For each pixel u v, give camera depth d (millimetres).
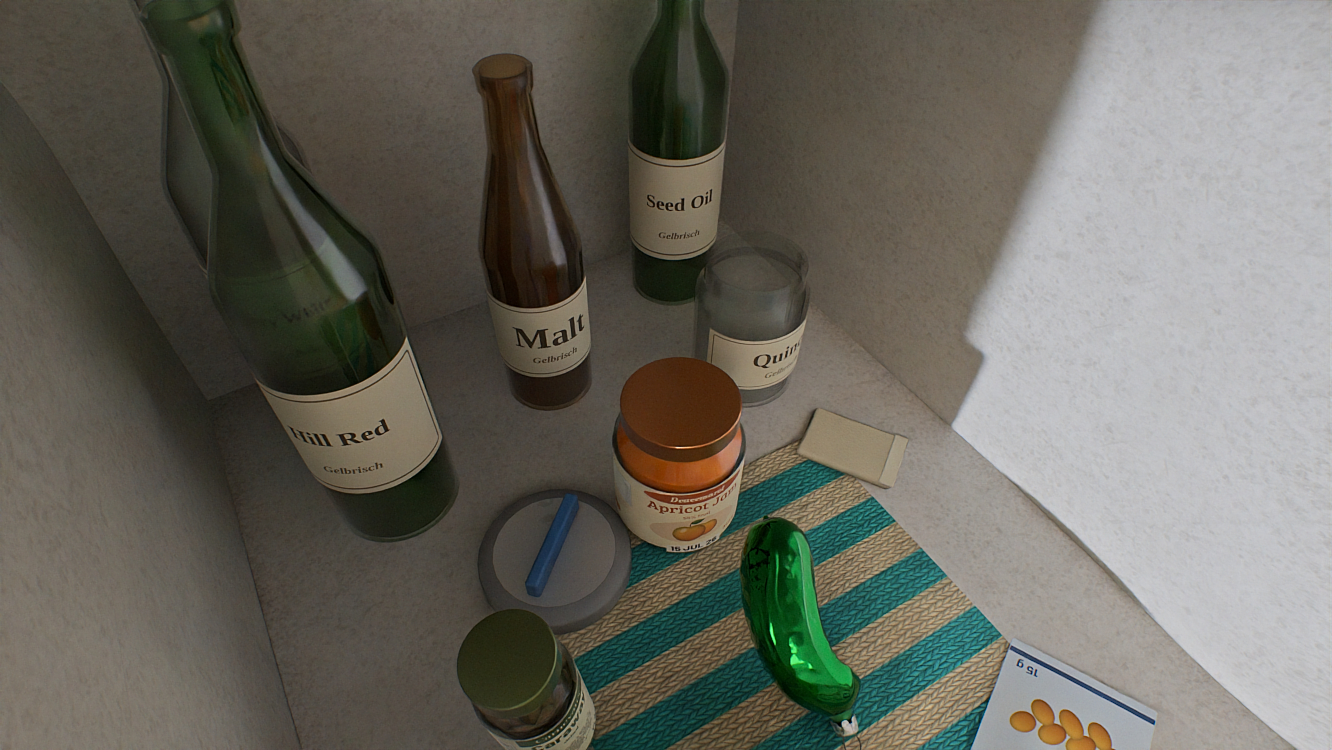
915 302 477
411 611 411
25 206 295
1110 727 357
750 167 580
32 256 280
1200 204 299
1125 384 366
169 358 453
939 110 403
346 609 412
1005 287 410
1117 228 338
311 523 449
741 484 461
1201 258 307
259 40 383
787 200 554
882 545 433
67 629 192
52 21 331
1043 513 449
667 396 378
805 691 349
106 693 197
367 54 417
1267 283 287
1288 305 283
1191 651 386
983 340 440
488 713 283
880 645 394
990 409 456
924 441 486
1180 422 346
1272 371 298
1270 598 335
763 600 358
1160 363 344
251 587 413
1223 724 363
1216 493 341
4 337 228
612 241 605
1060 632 399
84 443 260
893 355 516
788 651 350
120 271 415
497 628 294
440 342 550
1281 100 261
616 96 517
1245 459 322
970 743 360
